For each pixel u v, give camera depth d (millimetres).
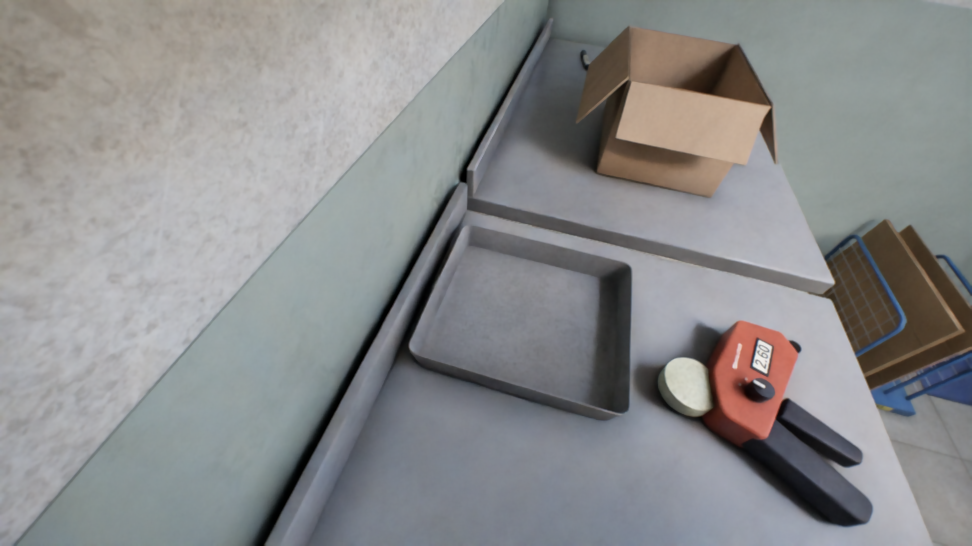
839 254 1591
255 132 210
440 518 367
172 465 208
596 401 453
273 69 211
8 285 123
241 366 244
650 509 384
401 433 417
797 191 1494
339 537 351
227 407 241
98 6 128
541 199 708
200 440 224
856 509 360
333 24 251
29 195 123
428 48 411
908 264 1292
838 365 511
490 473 396
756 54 1210
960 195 1334
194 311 200
